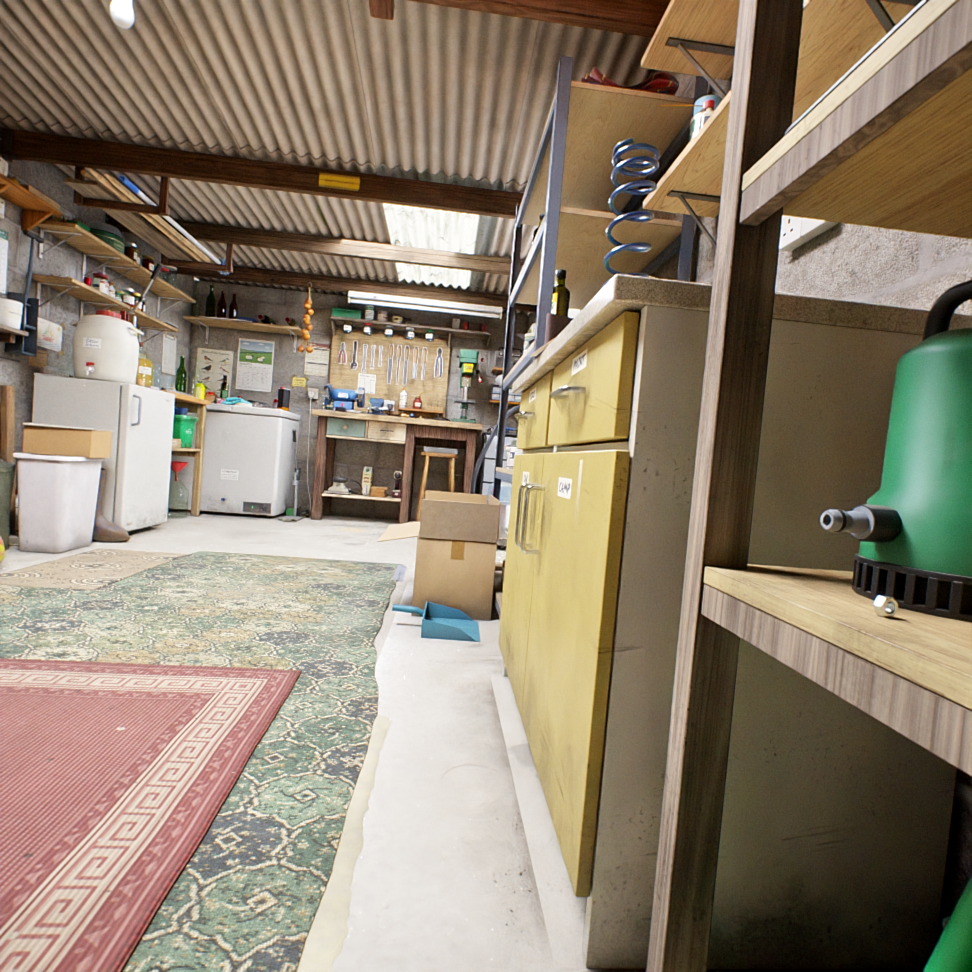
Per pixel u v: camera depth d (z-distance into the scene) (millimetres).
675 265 1721
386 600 2157
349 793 925
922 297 801
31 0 1979
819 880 663
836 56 890
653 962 548
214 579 2260
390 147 2616
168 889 692
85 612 1723
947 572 377
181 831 795
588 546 700
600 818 637
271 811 862
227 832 808
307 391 4828
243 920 662
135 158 2698
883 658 305
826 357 636
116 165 2693
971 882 360
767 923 660
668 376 621
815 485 641
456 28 1958
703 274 1520
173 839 778
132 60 2223
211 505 4202
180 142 2682
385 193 2802
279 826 830
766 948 661
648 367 619
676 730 538
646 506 626
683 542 631
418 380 4844
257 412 4196
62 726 1047
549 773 810
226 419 4184
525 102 2284
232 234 3558
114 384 2932
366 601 2119
